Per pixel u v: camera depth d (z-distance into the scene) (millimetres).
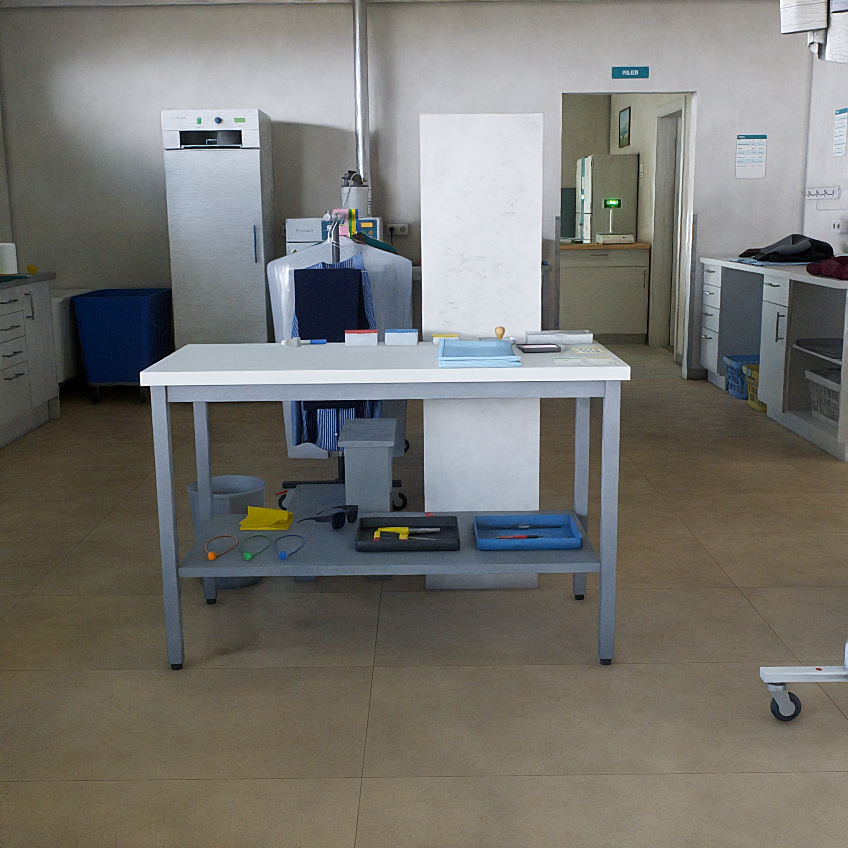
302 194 7639
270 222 7308
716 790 2352
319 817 2266
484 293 3422
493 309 3432
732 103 7522
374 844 2167
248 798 2342
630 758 2493
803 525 4287
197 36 7423
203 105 7515
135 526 4380
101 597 3577
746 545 4044
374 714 2726
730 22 7414
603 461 2893
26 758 2525
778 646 3115
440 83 7490
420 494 4820
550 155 7590
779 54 7457
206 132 7233
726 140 7572
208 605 3493
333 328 4071
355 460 3628
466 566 2949
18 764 2498
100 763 2498
